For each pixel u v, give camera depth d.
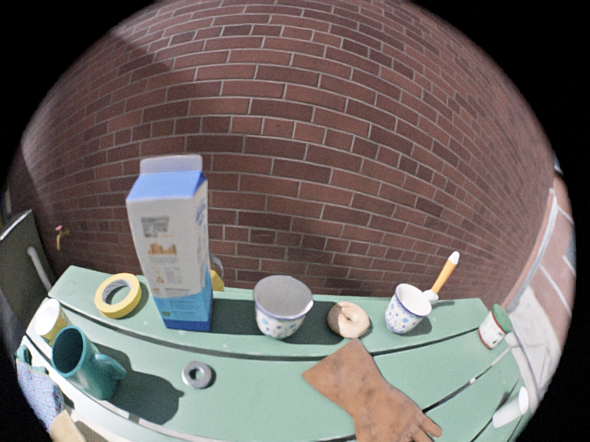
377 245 0.786
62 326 0.128
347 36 0.272
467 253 0.845
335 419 0.202
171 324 0.275
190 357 0.251
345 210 0.689
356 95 0.433
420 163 0.564
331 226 0.727
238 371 0.251
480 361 0.260
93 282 0.303
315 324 0.349
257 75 0.391
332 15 0.202
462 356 0.285
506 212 0.650
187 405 0.187
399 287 0.348
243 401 0.213
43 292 0.564
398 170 0.590
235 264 0.809
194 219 0.190
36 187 0.338
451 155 0.520
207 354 0.283
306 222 0.713
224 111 0.460
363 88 0.413
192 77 0.361
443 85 0.320
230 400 0.210
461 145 0.479
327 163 0.585
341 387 0.235
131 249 0.727
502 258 0.909
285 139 0.534
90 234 0.646
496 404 0.133
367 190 0.642
